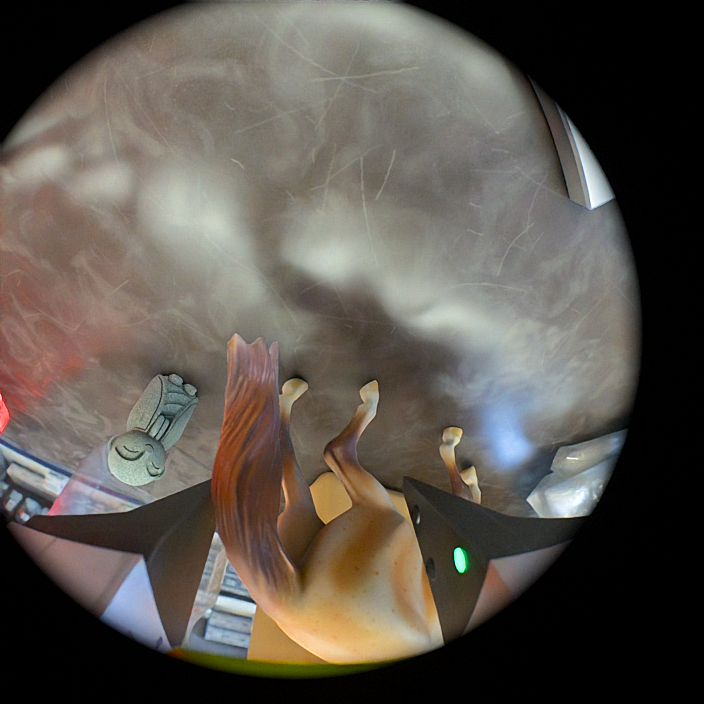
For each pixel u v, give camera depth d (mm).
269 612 80
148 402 171
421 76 89
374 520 105
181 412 180
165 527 68
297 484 132
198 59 93
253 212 124
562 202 104
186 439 234
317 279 139
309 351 165
